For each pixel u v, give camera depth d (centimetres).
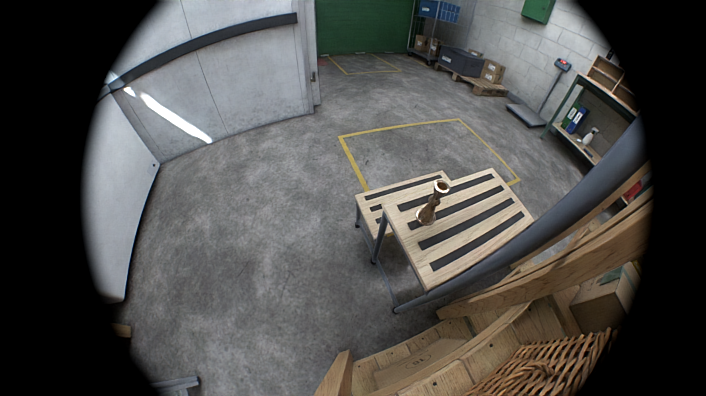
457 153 135.7
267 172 115.4
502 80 236.4
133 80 62.6
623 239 11.7
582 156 156.1
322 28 245.8
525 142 160.2
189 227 87.7
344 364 37.0
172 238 81.8
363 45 294.2
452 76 243.3
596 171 7.4
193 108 105.6
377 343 64.7
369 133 142.8
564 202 10.2
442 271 39.4
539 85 182.5
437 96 197.1
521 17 153.4
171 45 65.0
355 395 43.4
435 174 87.5
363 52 299.3
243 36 87.2
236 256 81.9
